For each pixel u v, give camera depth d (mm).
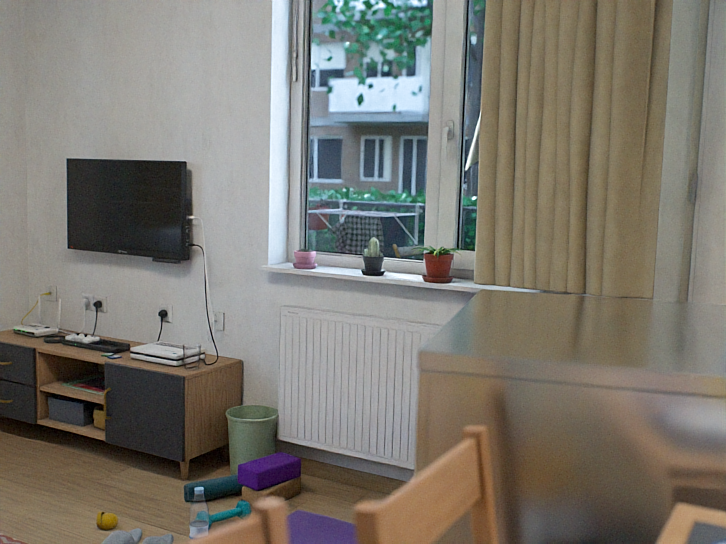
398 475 3321
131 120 3851
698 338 1761
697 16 2632
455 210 3234
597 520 1515
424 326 3094
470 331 1767
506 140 2792
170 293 3829
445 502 1246
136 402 3448
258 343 3605
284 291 3513
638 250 2638
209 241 3688
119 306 3996
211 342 3735
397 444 3192
